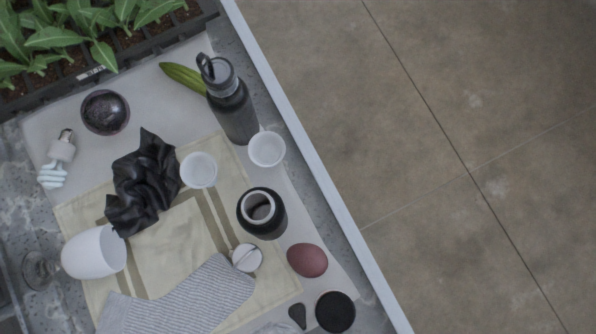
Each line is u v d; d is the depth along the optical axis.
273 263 0.728
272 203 0.556
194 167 0.718
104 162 0.773
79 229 0.744
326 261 0.682
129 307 0.709
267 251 0.733
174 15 0.776
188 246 0.736
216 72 0.546
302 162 0.771
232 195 0.756
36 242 0.744
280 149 0.714
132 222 0.724
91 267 0.650
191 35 0.829
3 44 0.687
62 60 0.760
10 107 0.739
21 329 0.664
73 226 0.745
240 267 0.699
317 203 0.753
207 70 0.546
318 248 0.688
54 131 0.788
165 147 0.733
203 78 0.544
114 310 0.708
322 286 0.720
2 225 0.748
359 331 0.703
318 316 0.633
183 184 0.761
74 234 0.742
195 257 0.731
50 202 0.756
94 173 0.768
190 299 0.711
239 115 0.630
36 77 0.753
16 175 0.776
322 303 0.637
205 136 0.782
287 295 0.716
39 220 0.749
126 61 0.828
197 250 0.734
